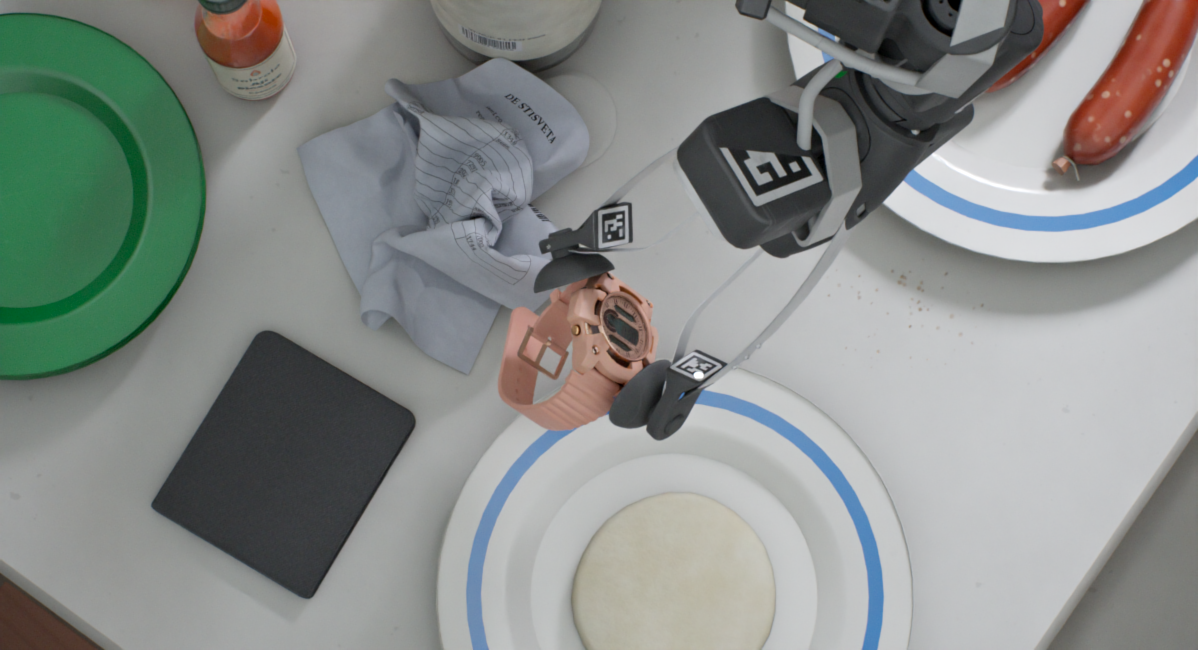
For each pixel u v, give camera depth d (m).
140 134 1.392
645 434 1.382
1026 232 1.396
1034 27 1.103
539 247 1.288
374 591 1.380
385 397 1.386
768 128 1.119
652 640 1.361
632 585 1.366
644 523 1.371
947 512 1.390
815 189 1.115
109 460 1.390
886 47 1.086
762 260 1.410
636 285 1.408
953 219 1.396
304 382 1.387
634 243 1.411
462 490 1.369
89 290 1.385
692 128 1.422
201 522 1.375
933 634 1.379
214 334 1.401
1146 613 1.676
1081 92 1.422
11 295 1.388
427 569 1.382
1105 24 1.428
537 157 1.410
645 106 1.423
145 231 1.384
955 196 1.400
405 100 1.385
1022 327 1.406
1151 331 1.406
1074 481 1.393
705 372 1.247
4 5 1.429
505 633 1.362
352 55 1.427
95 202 1.396
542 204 1.414
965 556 1.386
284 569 1.372
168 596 1.379
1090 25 1.428
